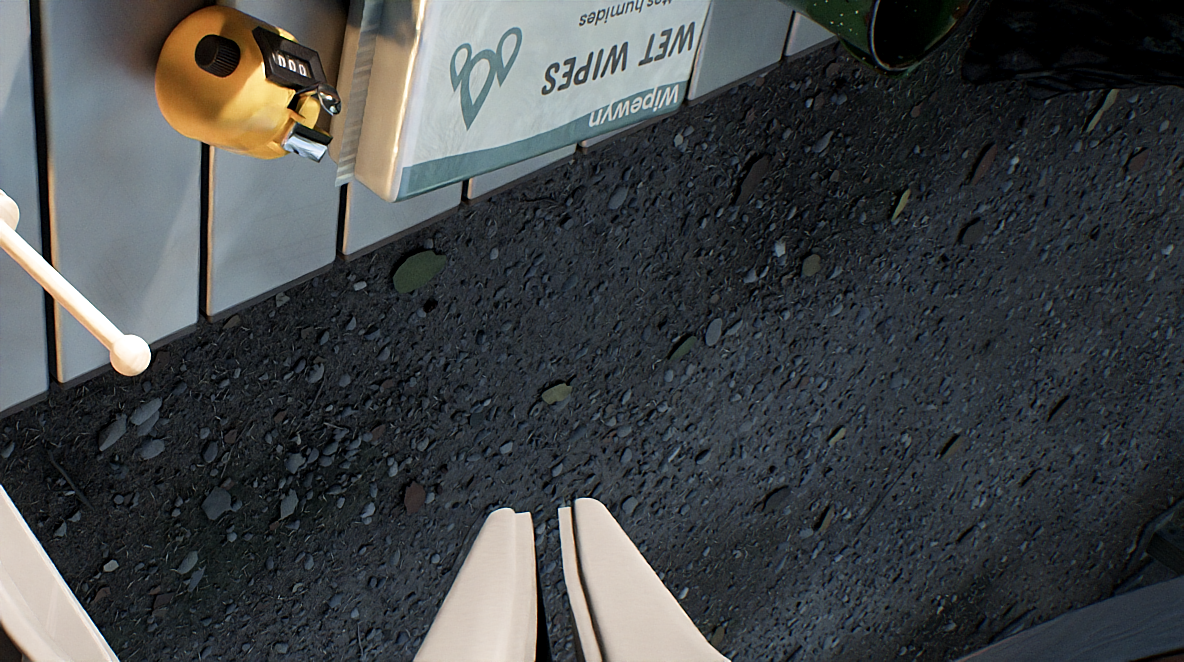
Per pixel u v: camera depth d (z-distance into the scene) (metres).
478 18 0.690
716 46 0.886
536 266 2.272
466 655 0.106
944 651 4.186
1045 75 2.672
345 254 0.796
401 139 0.705
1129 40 2.562
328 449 2.197
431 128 0.709
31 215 0.667
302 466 2.181
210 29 0.644
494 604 0.112
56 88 0.642
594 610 0.109
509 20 0.703
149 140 0.683
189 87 0.646
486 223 2.155
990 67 2.673
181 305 0.745
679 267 2.491
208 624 2.238
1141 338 3.855
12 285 0.680
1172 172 3.448
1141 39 2.552
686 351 2.623
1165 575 5.076
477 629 0.109
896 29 0.860
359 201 0.780
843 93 2.510
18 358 0.703
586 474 2.645
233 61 0.630
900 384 3.177
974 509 3.778
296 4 0.693
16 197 0.657
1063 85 2.829
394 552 2.428
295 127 0.642
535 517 2.616
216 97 0.637
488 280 2.221
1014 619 4.395
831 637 3.653
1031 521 4.064
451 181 0.736
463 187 0.829
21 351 0.702
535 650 0.113
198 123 0.641
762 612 3.356
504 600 0.113
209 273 0.747
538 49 0.724
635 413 2.639
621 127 0.791
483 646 0.106
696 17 0.780
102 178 0.679
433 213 0.817
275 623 2.341
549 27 0.720
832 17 0.825
